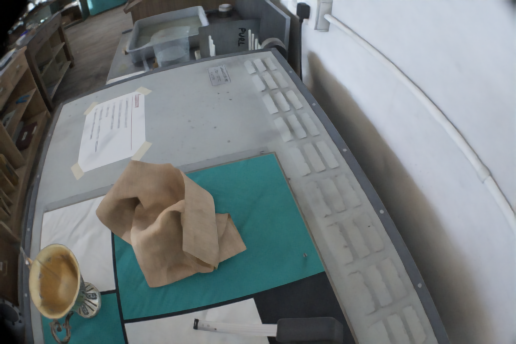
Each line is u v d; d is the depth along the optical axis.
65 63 2.574
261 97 0.545
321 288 0.326
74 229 0.351
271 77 0.584
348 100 0.624
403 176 0.499
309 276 0.336
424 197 0.449
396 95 0.455
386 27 0.412
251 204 0.396
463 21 0.251
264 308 0.310
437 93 0.356
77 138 0.472
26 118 1.916
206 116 0.507
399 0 0.350
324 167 0.438
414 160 0.456
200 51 0.837
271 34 0.839
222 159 0.444
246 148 0.461
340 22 0.527
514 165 0.244
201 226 0.318
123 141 0.466
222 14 1.135
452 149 0.358
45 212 0.362
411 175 0.474
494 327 0.281
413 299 0.316
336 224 0.379
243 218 0.382
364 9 0.447
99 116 0.511
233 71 0.604
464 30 0.257
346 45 0.556
